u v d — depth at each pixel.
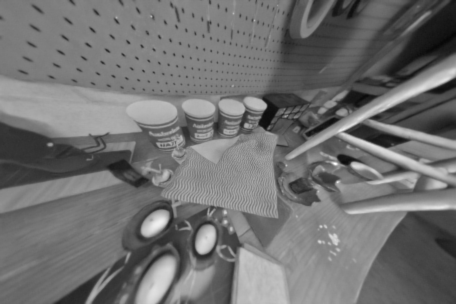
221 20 0.327
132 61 0.310
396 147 0.734
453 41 1.192
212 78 0.419
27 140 0.250
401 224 1.388
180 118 0.508
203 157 0.434
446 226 1.428
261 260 0.255
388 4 0.596
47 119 0.363
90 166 0.323
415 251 1.252
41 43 0.269
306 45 0.517
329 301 0.262
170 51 0.322
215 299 0.227
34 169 0.312
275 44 0.443
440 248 1.327
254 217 0.308
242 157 0.453
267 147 0.500
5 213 0.277
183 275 0.236
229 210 0.322
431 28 0.975
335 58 0.679
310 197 0.385
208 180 0.355
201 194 0.323
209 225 0.258
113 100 0.368
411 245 1.279
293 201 0.357
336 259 0.306
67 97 0.339
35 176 0.302
